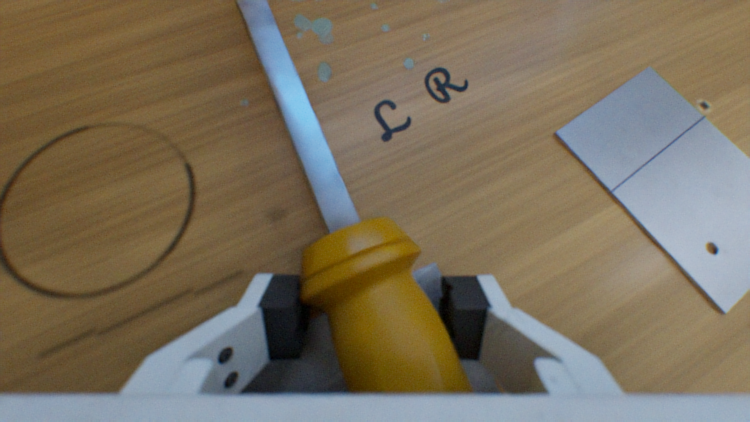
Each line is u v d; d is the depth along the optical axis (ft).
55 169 0.382
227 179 0.393
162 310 0.344
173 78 0.429
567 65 0.479
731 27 0.525
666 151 0.440
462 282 0.309
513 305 0.370
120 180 0.383
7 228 0.359
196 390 0.197
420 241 0.385
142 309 0.343
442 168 0.416
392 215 0.393
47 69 0.421
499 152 0.428
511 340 0.258
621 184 0.420
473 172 0.417
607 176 0.422
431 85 0.453
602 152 0.433
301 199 0.391
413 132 0.429
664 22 0.519
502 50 0.480
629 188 0.419
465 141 0.430
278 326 0.282
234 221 0.378
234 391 0.265
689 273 0.390
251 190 0.390
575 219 0.407
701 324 0.378
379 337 0.252
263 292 0.292
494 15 0.499
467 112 0.444
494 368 0.281
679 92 0.478
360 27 0.475
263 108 0.425
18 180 0.376
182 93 0.423
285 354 0.294
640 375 0.357
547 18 0.505
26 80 0.414
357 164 0.410
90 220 0.367
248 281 0.359
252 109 0.423
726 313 0.378
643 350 0.365
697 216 0.413
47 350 0.326
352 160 0.411
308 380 0.331
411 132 0.429
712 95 0.481
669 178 0.427
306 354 0.338
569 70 0.477
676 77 0.486
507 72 0.468
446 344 0.269
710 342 0.372
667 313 0.379
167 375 0.207
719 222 0.413
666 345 0.368
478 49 0.477
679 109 0.462
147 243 0.364
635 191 0.418
